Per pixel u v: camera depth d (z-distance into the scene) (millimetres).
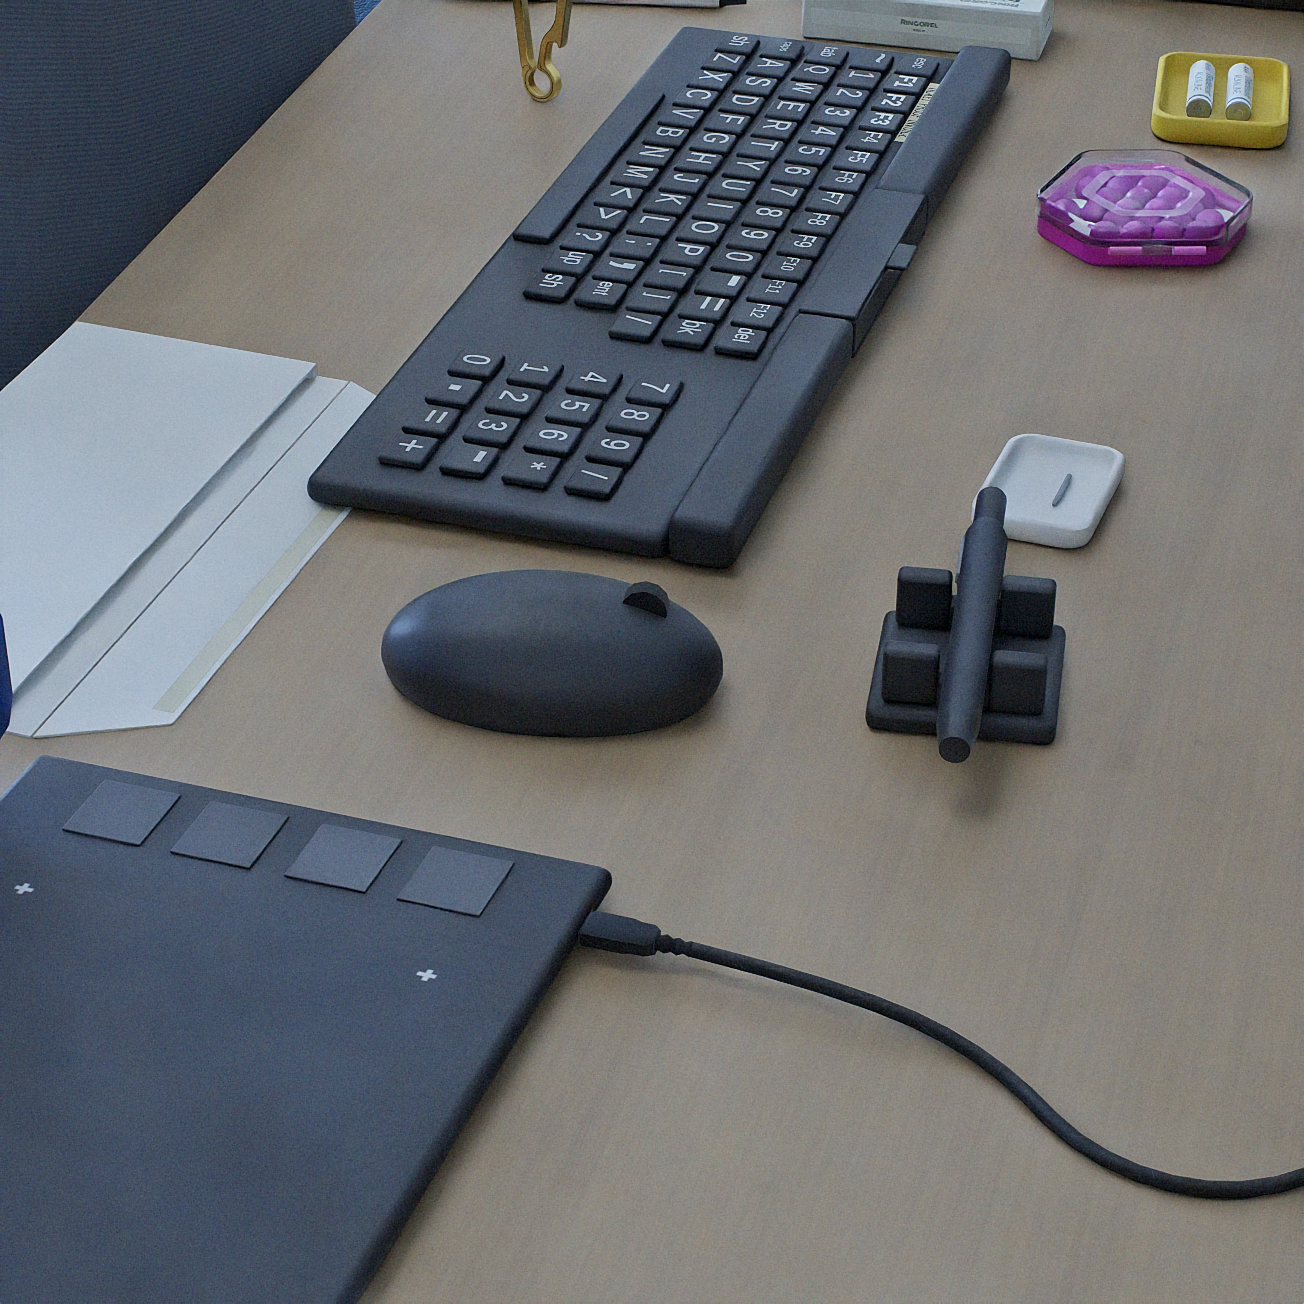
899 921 892
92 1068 820
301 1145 795
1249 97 1358
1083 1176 803
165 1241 766
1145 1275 774
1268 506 1090
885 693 968
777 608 1031
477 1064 821
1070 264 1248
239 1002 843
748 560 1056
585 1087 831
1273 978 872
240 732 968
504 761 956
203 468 1093
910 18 1426
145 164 1358
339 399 1147
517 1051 843
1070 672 1000
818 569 1052
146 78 1353
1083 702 986
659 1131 816
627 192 1262
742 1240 783
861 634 1018
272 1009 840
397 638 976
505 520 1060
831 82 1369
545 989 853
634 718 963
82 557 1042
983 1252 780
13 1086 814
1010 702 963
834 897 901
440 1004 842
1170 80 1397
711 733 970
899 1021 848
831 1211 792
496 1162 806
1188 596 1039
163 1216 773
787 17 1466
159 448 1104
